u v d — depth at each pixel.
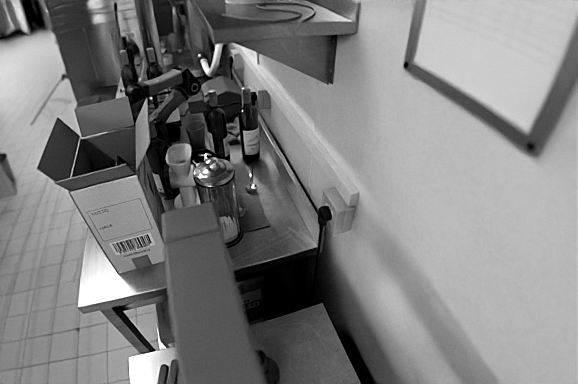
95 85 3.332
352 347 0.940
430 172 0.456
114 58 3.222
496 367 0.378
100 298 0.771
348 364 0.765
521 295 0.329
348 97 0.645
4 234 2.000
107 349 1.469
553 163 0.266
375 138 0.583
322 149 0.814
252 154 1.224
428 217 0.482
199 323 0.342
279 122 1.185
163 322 1.187
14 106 3.726
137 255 0.821
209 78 1.907
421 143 0.461
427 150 0.452
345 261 0.855
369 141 0.606
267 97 1.230
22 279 1.730
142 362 0.742
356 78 0.596
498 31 0.281
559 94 0.234
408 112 0.474
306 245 0.941
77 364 1.384
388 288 0.652
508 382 0.357
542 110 0.255
